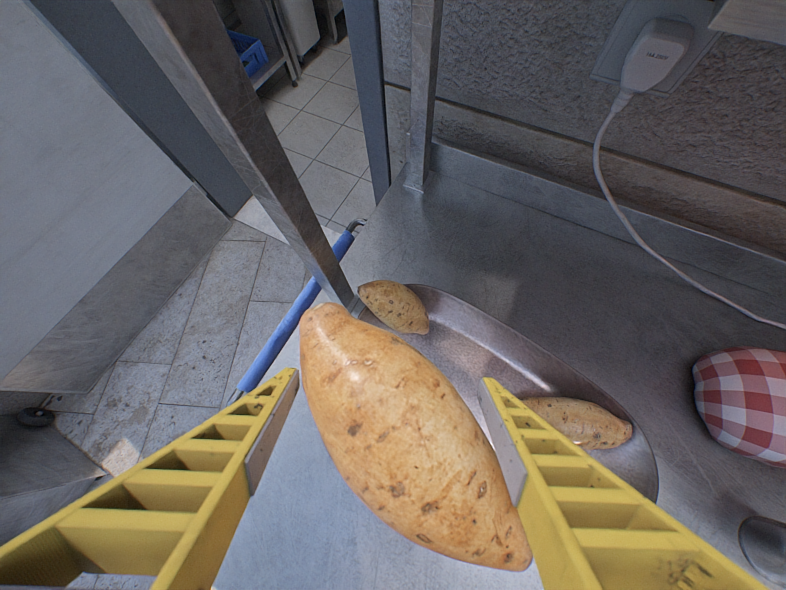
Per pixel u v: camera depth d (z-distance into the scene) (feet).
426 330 1.237
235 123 0.472
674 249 1.338
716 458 1.070
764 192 1.128
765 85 0.896
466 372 1.222
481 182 1.553
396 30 1.272
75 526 0.182
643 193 1.353
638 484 0.965
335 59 6.955
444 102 1.461
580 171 1.410
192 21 0.363
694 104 1.011
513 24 1.064
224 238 5.090
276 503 1.074
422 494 0.287
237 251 4.974
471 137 1.539
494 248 1.450
